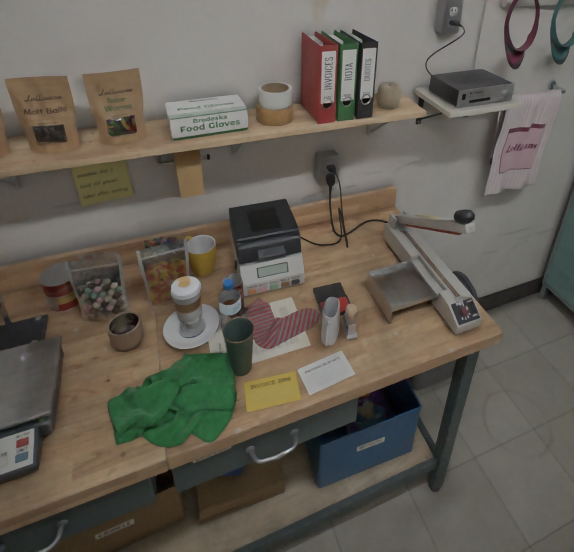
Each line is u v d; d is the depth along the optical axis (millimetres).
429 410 1986
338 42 1273
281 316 1306
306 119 1368
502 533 1608
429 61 1615
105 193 1358
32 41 1118
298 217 1644
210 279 1418
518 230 2295
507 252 2344
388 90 1435
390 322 1297
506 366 2196
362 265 1506
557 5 1653
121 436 994
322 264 1500
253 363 1171
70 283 1264
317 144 1584
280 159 1552
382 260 1531
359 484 1556
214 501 1429
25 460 917
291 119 1345
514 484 1747
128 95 1157
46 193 1294
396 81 1597
